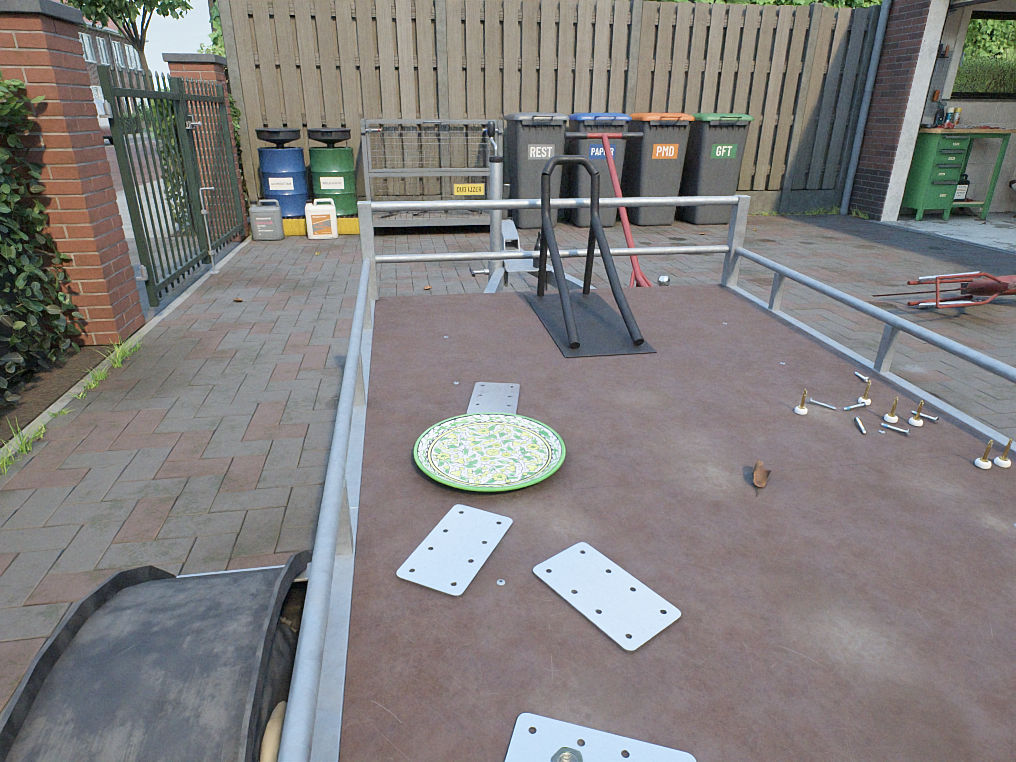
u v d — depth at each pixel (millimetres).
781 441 1201
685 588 840
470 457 1115
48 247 2810
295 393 2506
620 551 907
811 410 1321
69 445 2110
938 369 2774
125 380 2622
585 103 6311
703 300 2026
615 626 772
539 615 794
